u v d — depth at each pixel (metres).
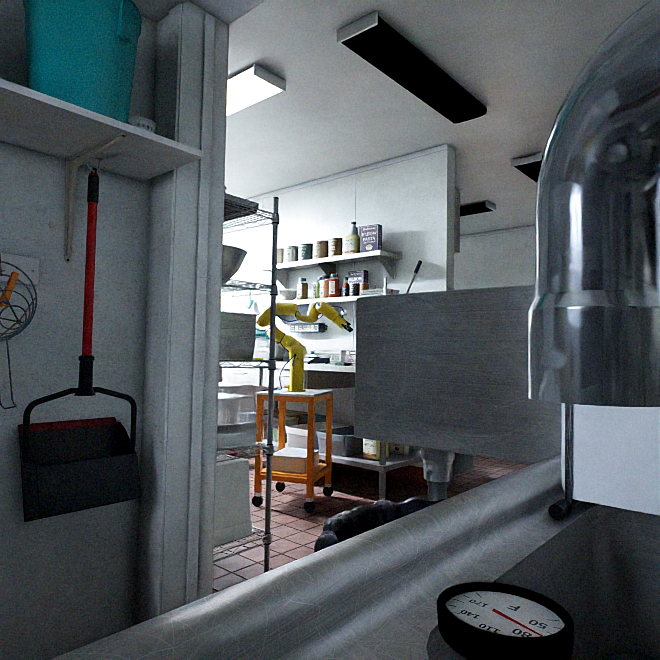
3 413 1.479
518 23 2.533
